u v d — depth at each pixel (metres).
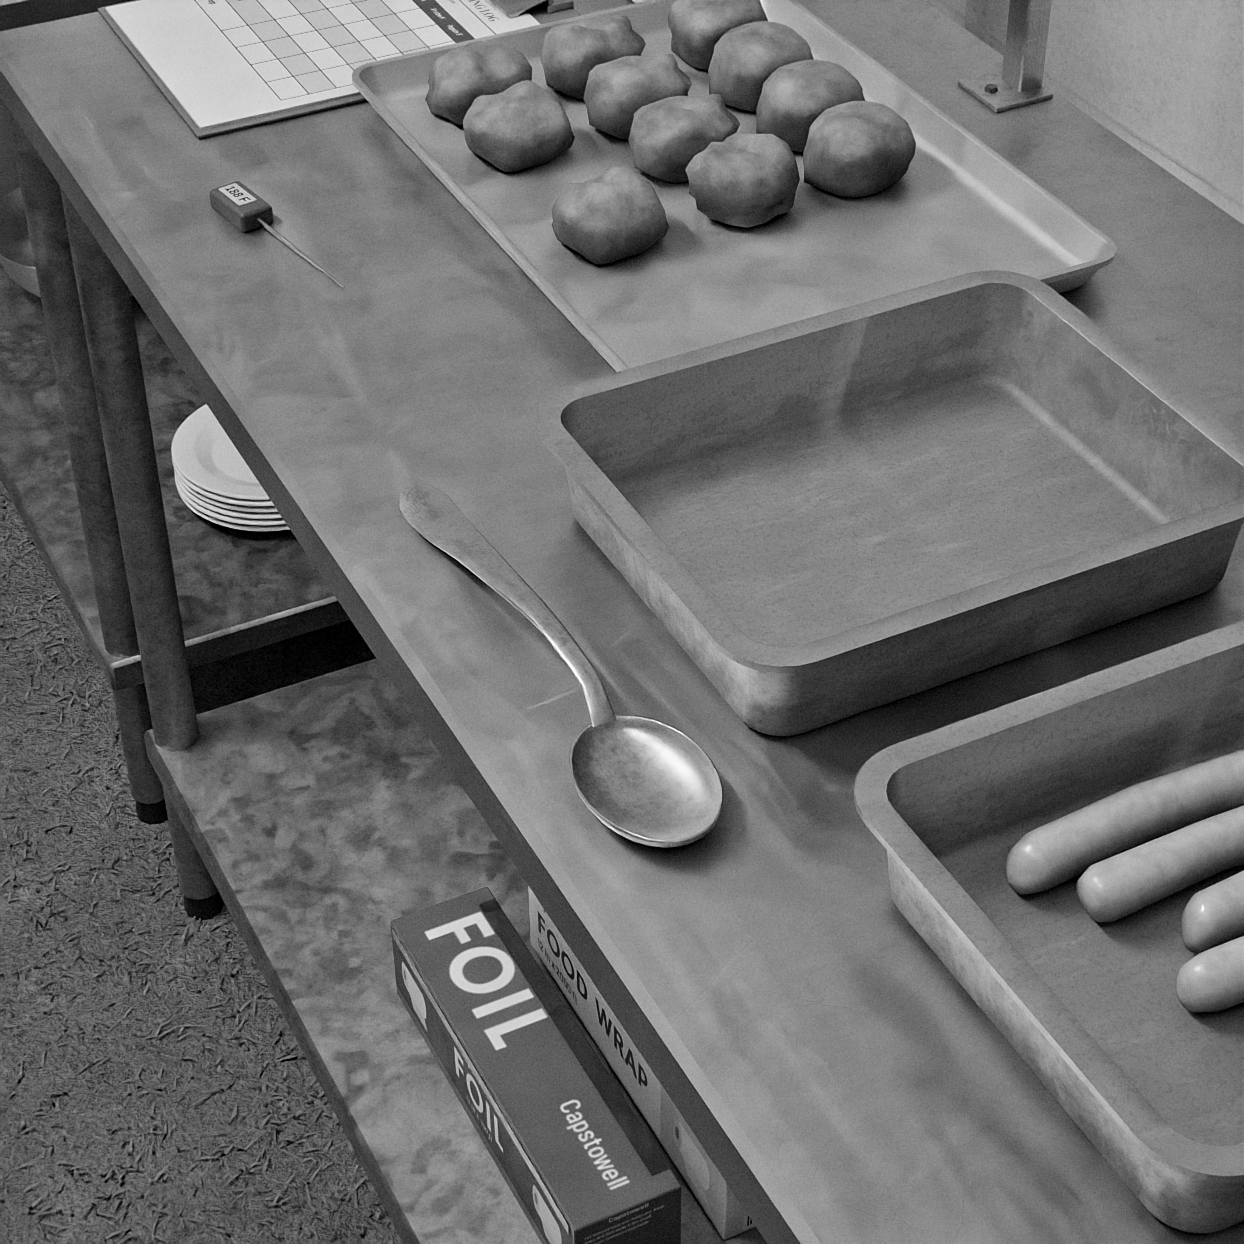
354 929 2.023
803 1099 1.009
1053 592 1.204
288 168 1.640
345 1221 2.061
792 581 1.281
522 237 1.563
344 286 1.506
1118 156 1.646
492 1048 1.810
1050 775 1.123
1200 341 1.464
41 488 2.518
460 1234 1.782
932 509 1.331
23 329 2.761
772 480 1.353
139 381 1.963
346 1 1.833
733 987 1.058
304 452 1.378
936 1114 1.003
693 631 1.206
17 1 1.858
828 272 1.526
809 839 1.130
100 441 2.152
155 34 1.790
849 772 1.166
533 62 1.752
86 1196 2.083
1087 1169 0.980
